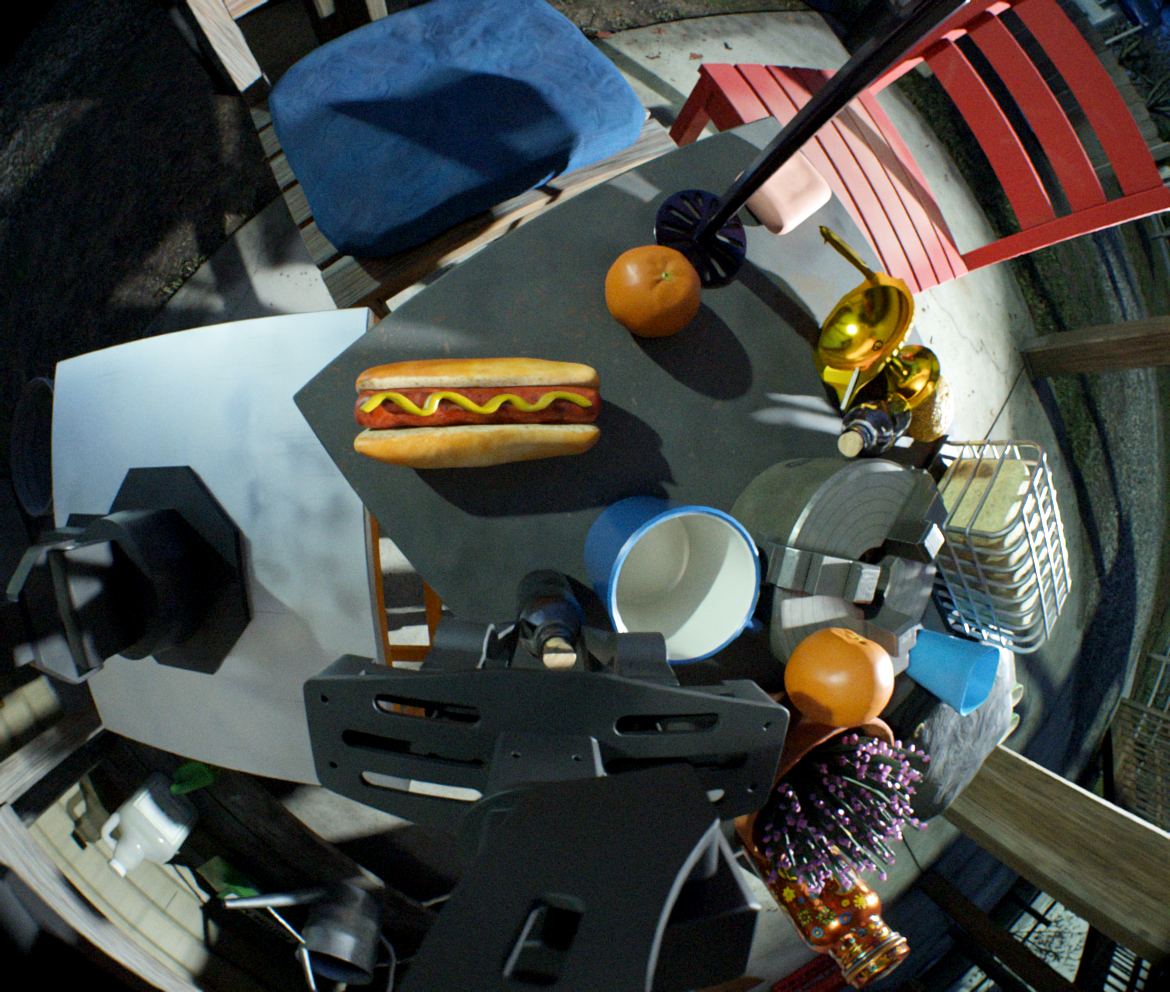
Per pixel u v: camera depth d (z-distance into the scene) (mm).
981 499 270
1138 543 2041
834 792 257
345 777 100
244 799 555
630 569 293
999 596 273
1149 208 180
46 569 123
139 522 221
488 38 325
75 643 144
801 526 231
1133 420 1836
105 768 460
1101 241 1694
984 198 1185
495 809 72
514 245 270
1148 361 643
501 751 96
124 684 261
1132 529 1912
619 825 53
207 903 446
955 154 1130
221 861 495
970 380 1126
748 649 324
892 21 79
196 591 263
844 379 283
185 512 275
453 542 274
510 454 243
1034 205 379
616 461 293
